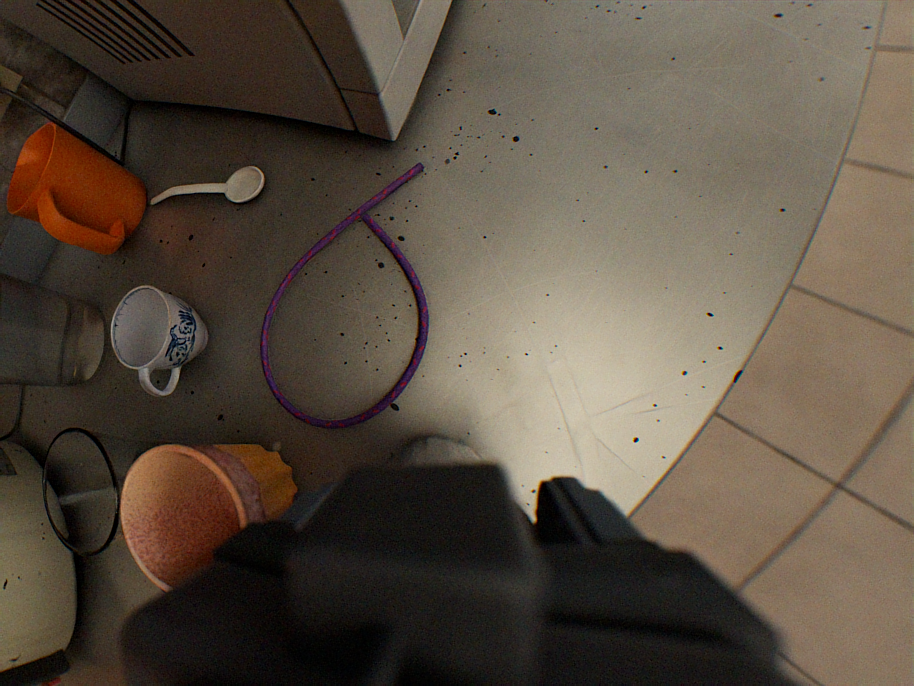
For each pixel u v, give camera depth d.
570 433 0.074
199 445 0.156
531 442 0.088
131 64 0.298
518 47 0.106
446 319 0.138
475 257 0.130
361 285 0.183
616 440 0.057
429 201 0.155
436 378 0.135
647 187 0.057
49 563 0.268
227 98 0.264
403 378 0.147
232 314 0.255
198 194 0.314
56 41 0.320
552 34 0.088
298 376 0.202
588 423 0.069
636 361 0.057
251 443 0.214
